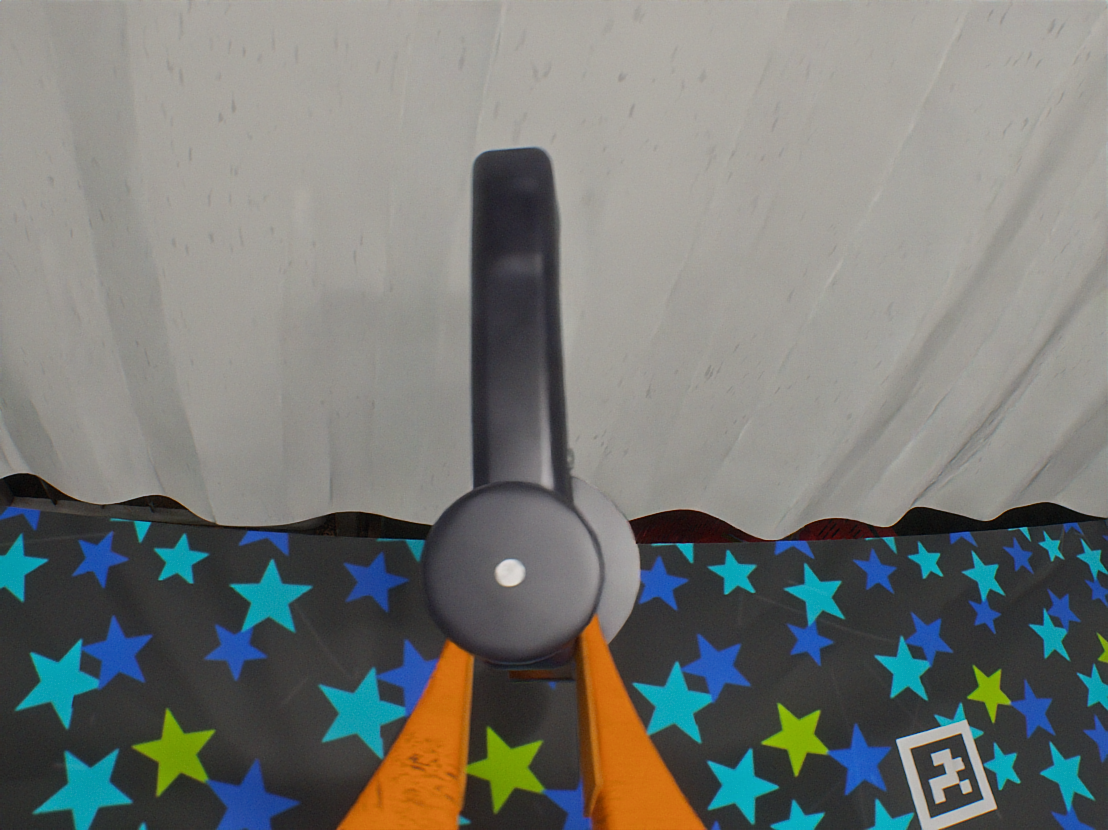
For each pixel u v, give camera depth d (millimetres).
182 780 338
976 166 327
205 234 300
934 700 492
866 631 529
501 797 387
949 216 352
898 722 474
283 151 284
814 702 476
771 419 493
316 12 242
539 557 158
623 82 278
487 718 422
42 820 300
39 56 229
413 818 123
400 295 362
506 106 285
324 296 355
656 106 286
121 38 220
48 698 342
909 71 301
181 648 397
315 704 399
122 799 318
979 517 647
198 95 248
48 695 343
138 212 281
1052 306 422
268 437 413
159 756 343
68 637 373
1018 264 400
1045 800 438
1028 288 414
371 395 418
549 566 157
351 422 434
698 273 367
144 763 337
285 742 376
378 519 1355
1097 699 517
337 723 395
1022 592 593
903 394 475
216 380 368
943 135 324
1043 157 319
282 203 304
